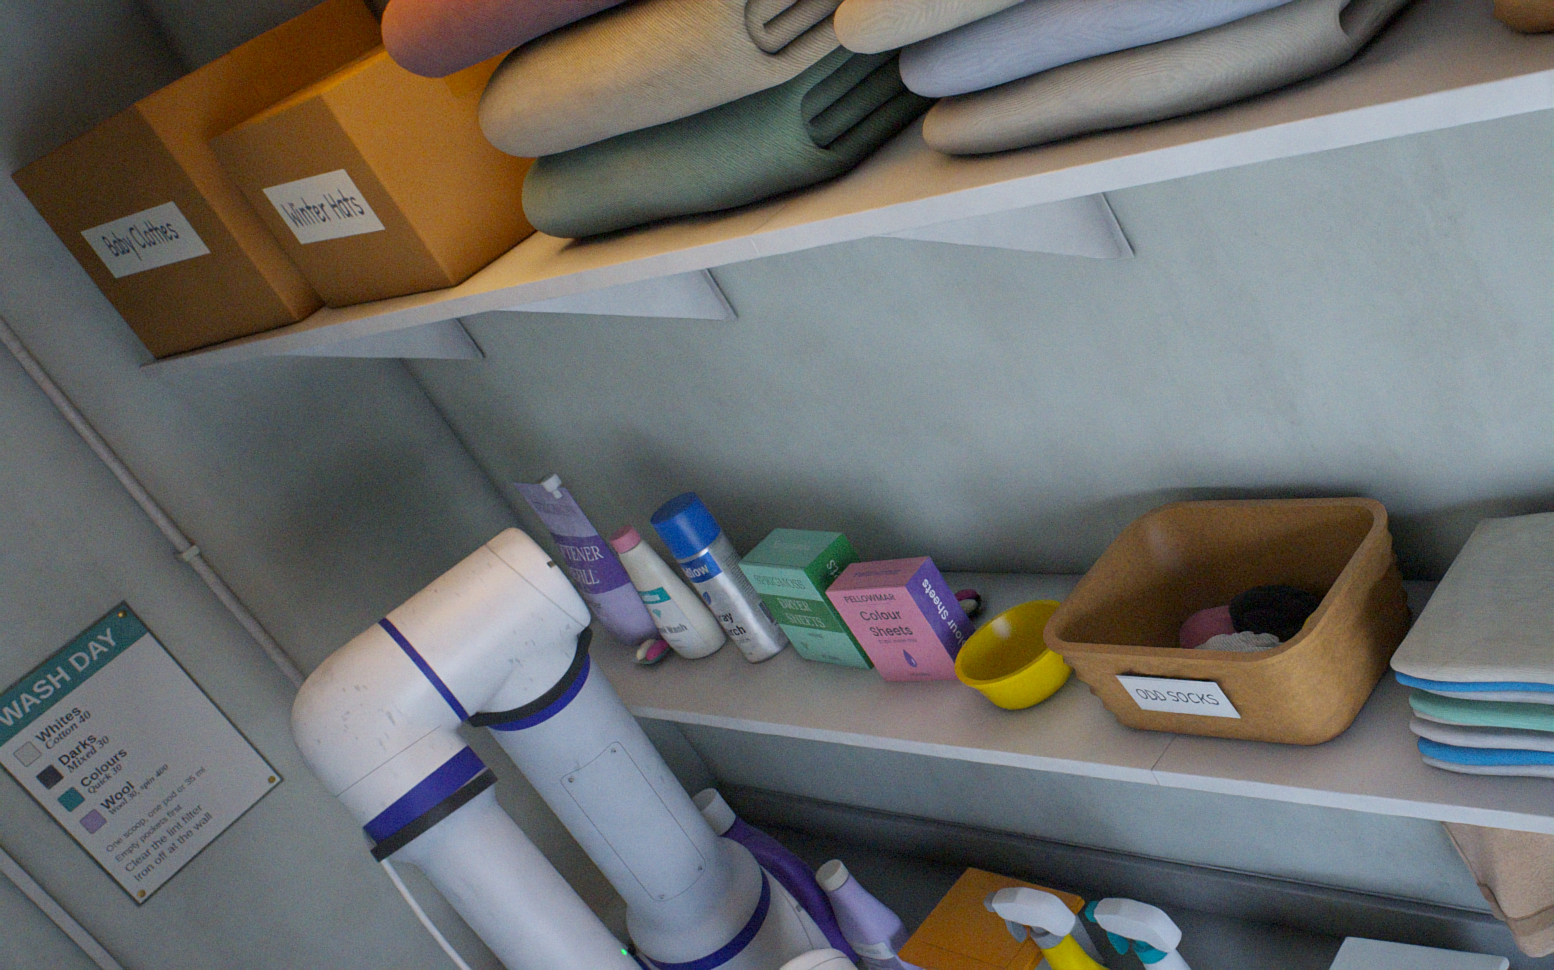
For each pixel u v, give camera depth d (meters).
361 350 1.947
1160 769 1.334
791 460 1.822
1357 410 1.317
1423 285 1.202
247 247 1.556
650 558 1.821
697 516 1.729
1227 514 1.422
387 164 1.331
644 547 1.821
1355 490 1.377
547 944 1.448
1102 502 1.571
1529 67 0.706
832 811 2.344
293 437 2.089
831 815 2.352
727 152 1.080
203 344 1.742
